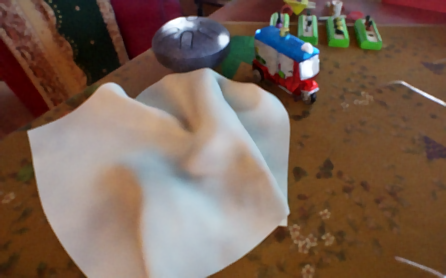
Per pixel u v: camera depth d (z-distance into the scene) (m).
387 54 0.505
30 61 1.127
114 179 0.303
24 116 1.556
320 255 0.253
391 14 0.634
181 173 0.317
